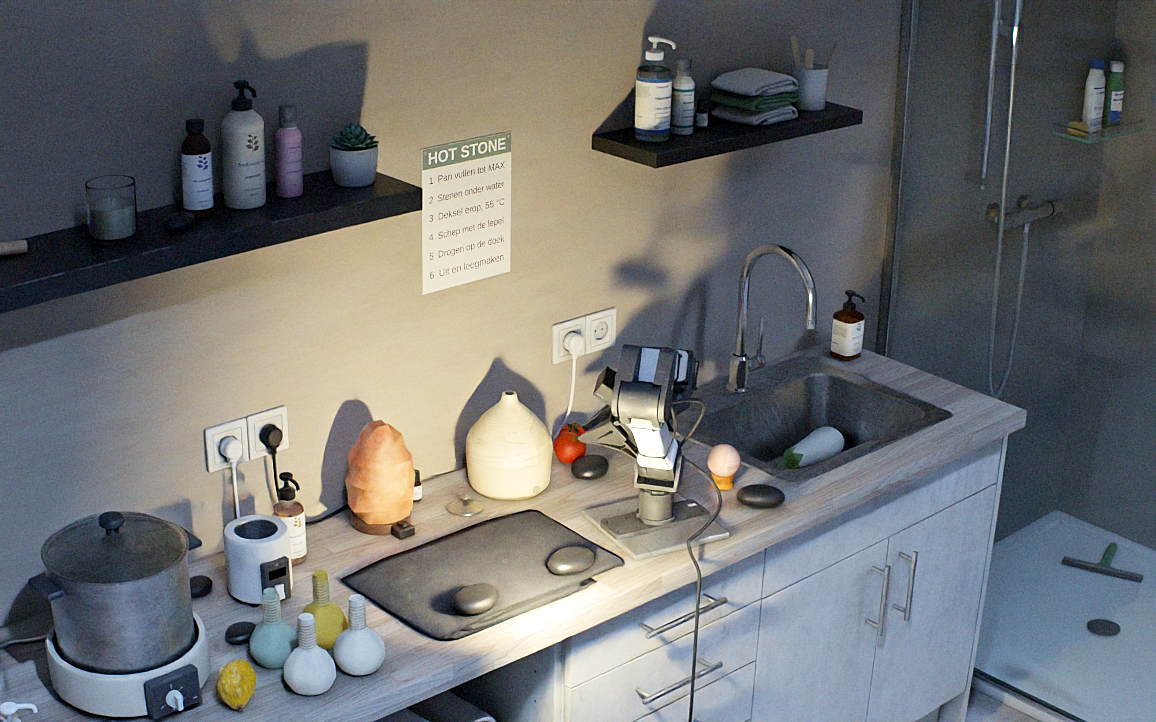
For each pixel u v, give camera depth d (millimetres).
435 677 2665
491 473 3198
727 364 3834
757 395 3726
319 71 2854
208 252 2580
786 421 3815
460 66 3060
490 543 3045
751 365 3733
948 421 3618
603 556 3017
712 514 3198
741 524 3163
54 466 2729
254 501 3043
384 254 3077
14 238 2553
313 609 2702
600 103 3324
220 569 2949
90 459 2774
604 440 3180
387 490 3046
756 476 3353
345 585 2914
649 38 3233
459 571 2946
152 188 2701
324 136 2905
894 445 3500
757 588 3251
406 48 2964
